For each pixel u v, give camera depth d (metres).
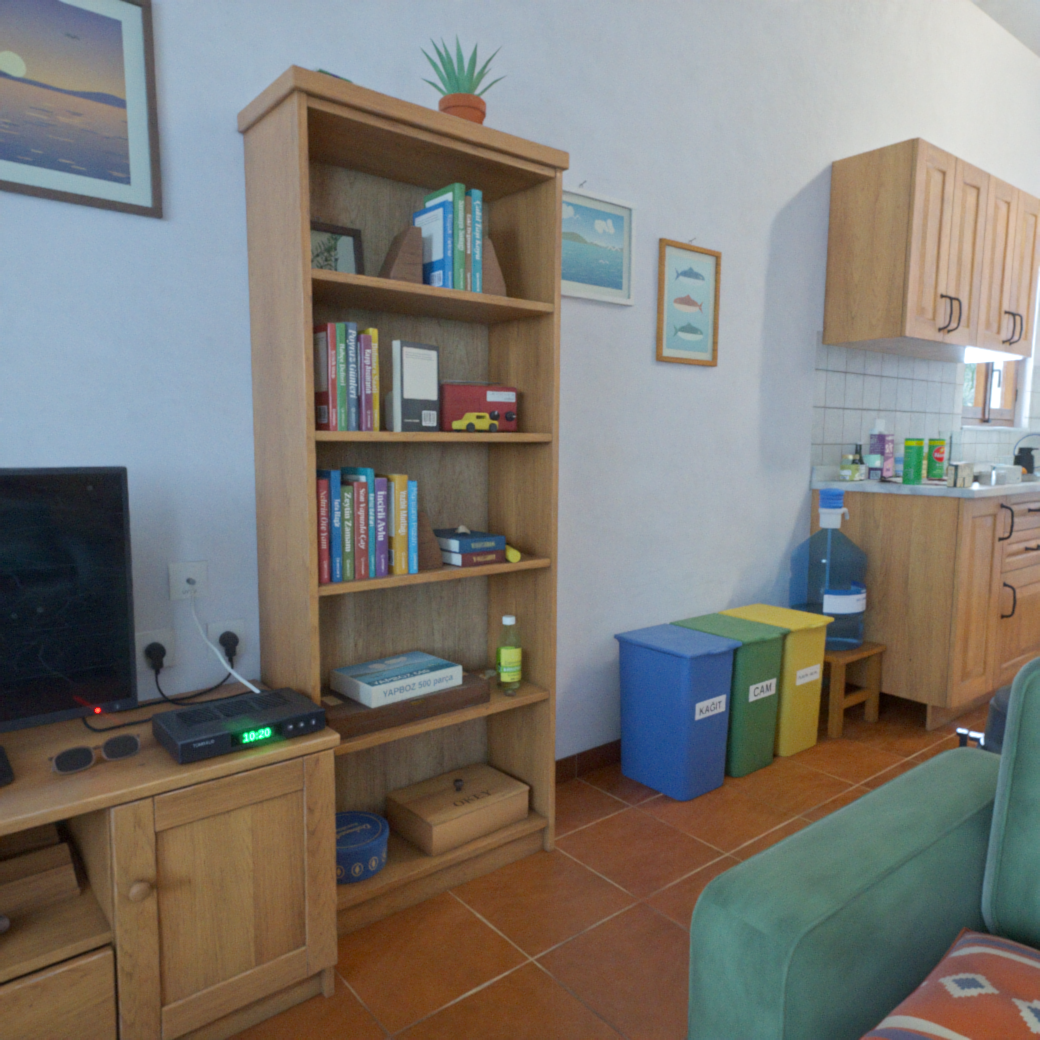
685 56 2.505
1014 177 4.153
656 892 1.854
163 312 1.604
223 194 1.658
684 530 2.715
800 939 0.773
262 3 1.675
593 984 1.544
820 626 2.620
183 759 1.303
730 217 2.720
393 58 1.874
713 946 0.808
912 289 2.897
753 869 0.861
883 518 2.979
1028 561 3.187
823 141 3.029
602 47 2.283
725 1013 0.801
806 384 3.110
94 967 1.219
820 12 2.939
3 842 1.435
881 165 2.928
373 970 1.580
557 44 2.179
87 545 1.334
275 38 1.698
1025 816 0.953
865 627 3.061
